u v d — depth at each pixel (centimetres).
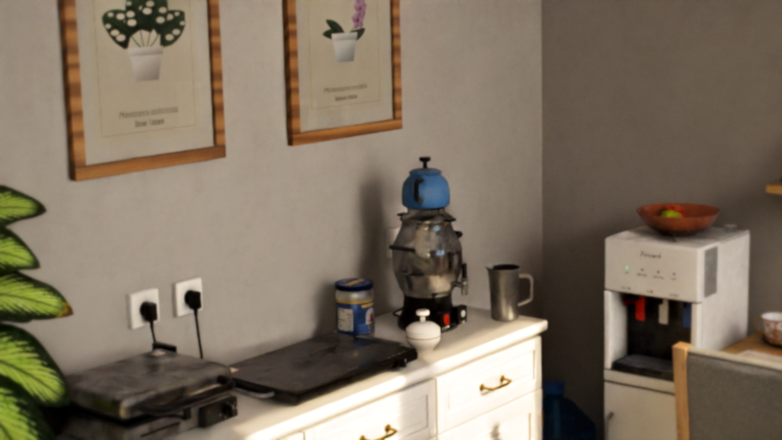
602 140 427.6
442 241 355.7
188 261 323.8
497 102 420.2
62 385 256.7
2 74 277.9
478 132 413.6
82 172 293.6
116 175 303.9
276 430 288.2
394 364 324.7
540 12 434.5
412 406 329.6
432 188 354.3
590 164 431.8
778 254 394.9
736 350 371.9
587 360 444.3
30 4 281.6
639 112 417.4
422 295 358.6
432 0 389.2
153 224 314.0
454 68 400.8
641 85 415.5
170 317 321.0
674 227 381.8
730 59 395.1
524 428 370.3
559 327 449.5
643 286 383.1
